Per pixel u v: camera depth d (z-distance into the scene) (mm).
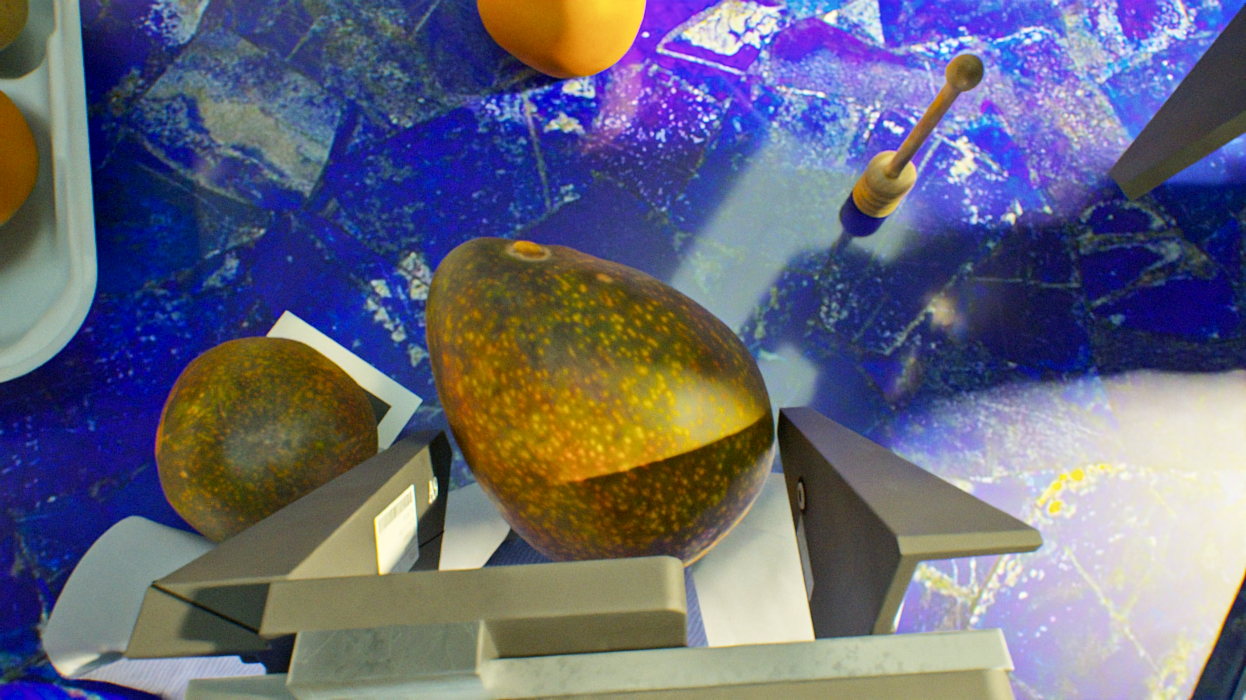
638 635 112
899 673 105
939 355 375
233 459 275
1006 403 371
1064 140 401
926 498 132
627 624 109
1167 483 366
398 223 382
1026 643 349
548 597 108
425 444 194
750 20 410
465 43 403
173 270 375
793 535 343
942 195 393
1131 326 381
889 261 385
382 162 389
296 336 369
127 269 374
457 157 390
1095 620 352
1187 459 368
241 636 111
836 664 106
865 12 413
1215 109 186
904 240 387
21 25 362
